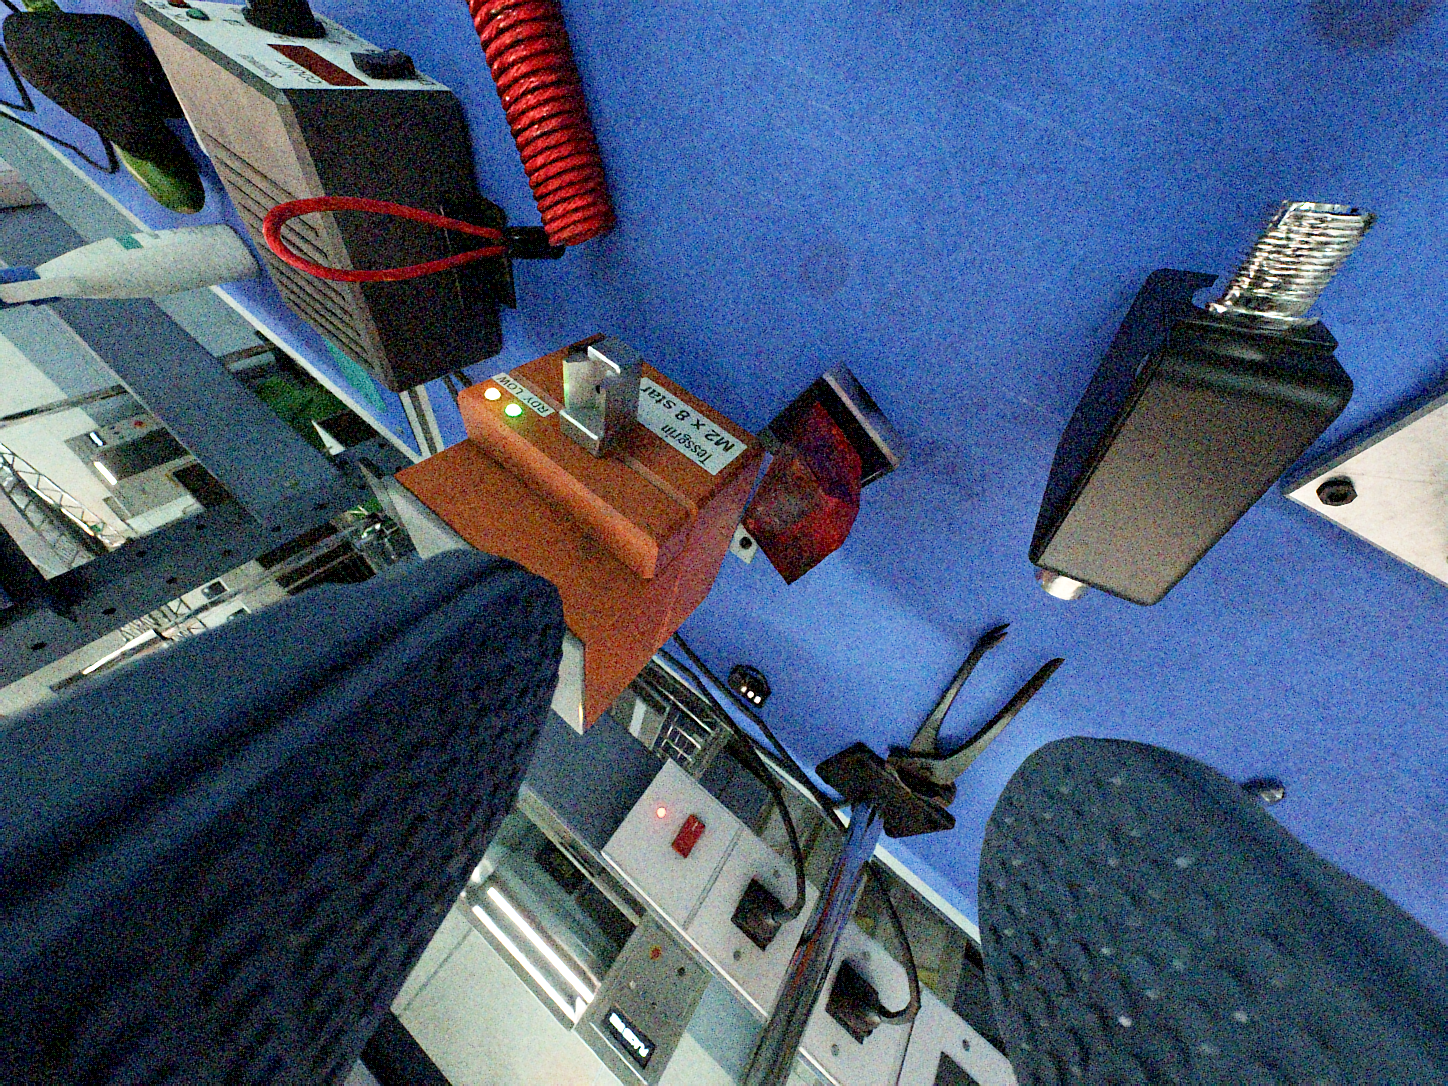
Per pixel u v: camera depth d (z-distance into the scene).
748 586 0.339
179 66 0.215
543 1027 2.646
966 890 0.411
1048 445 0.172
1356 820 0.184
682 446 0.226
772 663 0.383
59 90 0.372
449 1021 2.576
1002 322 0.159
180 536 0.514
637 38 0.175
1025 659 0.233
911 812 0.369
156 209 0.665
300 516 0.590
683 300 0.230
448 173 0.248
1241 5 0.101
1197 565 0.166
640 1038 2.054
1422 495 0.120
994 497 0.196
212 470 0.537
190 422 0.566
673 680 0.512
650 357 0.266
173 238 0.494
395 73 0.221
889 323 0.181
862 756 0.365
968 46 0.128
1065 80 0.121
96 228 2.758
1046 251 0.142
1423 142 0.097
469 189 0.261
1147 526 0.102
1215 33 0.104
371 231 0.235
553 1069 2.562
